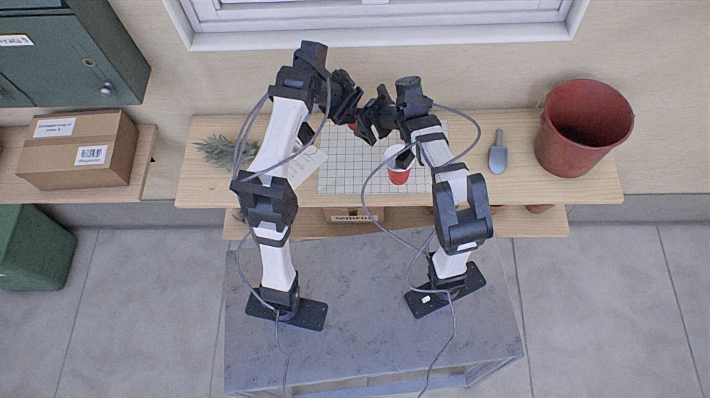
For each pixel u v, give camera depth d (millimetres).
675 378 1852
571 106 1307
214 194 1356
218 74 1314
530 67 1273
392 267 1257
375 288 1235
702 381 1842
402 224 1716
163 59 1264
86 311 2092
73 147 1362
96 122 1397
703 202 1950
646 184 1845
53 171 1331
